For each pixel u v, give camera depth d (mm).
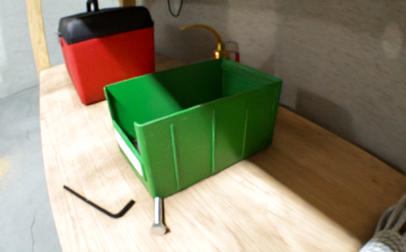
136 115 411
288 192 329
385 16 327
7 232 485
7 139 901
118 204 317
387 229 190
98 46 527
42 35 880
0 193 611
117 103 381
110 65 569
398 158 394
